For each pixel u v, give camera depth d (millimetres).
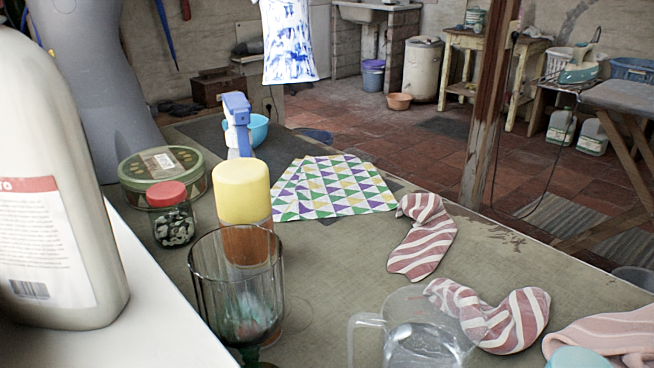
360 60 5169
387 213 779
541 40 3253
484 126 1999
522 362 491
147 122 927
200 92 2179
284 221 758
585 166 2957
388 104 4189
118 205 809
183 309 301
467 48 3581
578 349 223
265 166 425
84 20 737
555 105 3592
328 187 862
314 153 1012
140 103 907
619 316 519
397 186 867
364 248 687
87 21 741
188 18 2184
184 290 602
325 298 588
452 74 4264
